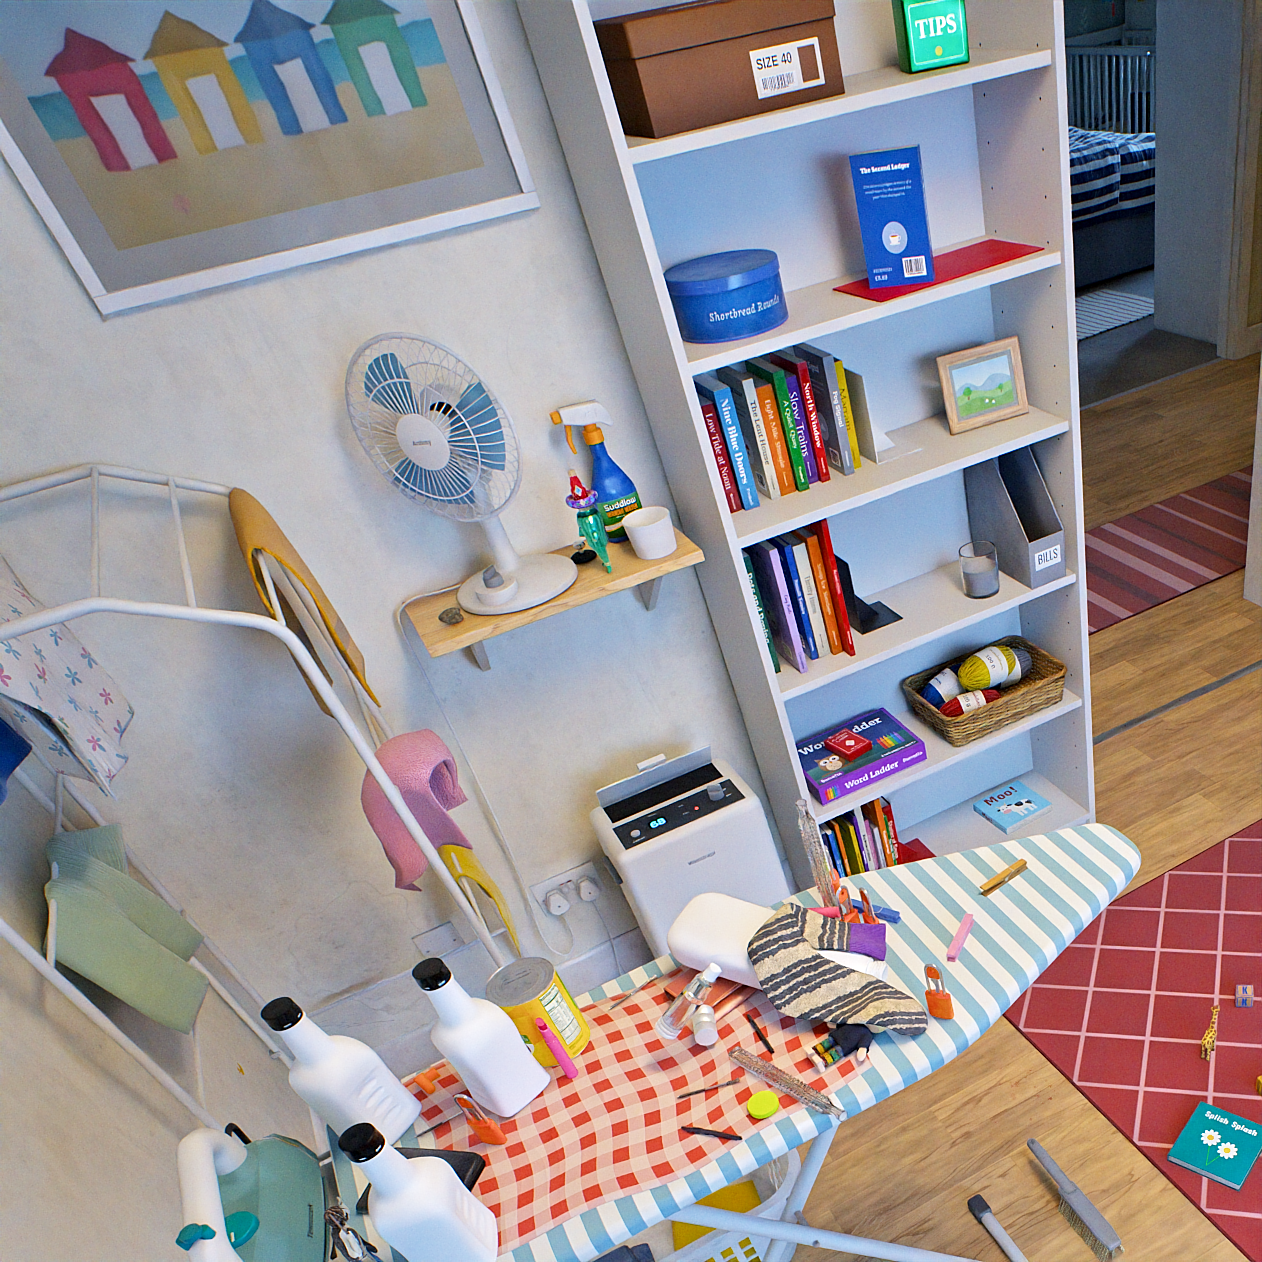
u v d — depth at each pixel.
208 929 2.029
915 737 2.352
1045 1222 1.989
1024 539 2.153
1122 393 4.993
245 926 2.061
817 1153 1.434
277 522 1.712
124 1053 1.584
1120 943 2.466
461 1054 1.058
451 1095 1.170
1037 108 1.720
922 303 1.761
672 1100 1.126
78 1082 1.415
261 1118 1.971
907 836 2.725
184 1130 1.642
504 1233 1.034
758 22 1.456
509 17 1.507
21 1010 1.373
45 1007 1.434
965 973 1.205
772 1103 1.094
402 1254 0.952
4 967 1.387
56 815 1.616
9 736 1.457
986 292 2.049
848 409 1.918
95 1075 1.468
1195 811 2.777
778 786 2.346
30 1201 1.186
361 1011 2.295
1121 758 2.981
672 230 1.727
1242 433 4.491
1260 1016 2.262
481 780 2.133
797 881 2.652
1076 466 2.083
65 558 1.602
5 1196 1.149
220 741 1.853
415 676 1.955
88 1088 1.432
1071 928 1.240
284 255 1.516
